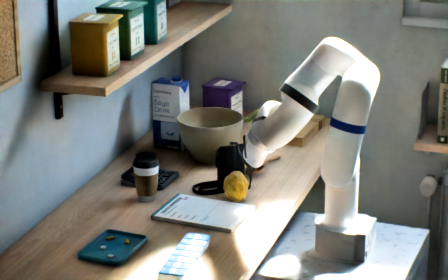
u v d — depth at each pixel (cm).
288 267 254.3
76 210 262.3
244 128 319.3
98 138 285.4
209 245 242.6
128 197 269.9
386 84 322.0
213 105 316.2
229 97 313.1
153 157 266.1
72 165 271.7
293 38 327.1
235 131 286.8
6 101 235.8
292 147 303.3
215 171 286.3
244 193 264.8
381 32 317.3
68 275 228.7
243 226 252.3
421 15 315.0
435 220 330.9
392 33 316.3
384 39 317.7
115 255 237.4
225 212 257.5
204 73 340.7
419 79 318.1
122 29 260.6
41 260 235.7
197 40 337.8
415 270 261.5
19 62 236.0
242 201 266.7
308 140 308.0
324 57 244.1
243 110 335.7
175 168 288.8
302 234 272.0
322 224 259.2
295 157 295.6
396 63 318.9
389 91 322.4
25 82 243.4
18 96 240.9
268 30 328.9
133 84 304.6
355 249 255.1
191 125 298.7
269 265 255.5
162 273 223.7
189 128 284.9
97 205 265.2
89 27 246.6
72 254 238.6
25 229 250.3
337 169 241.8
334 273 250.8
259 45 331.5
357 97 235.3
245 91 338.1
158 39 278.1
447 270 325.0
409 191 330.7
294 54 328.7
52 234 248.9
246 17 329.9
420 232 271.7
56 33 252.6
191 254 231.9
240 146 271.5
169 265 226.9
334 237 255.7
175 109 297.2
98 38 246.9
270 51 331.0
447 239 321.7
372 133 328.6
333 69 245.0
